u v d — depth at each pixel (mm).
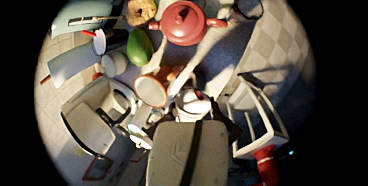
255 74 875
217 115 128
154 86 241
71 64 140
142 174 1325
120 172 1038
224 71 197
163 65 228
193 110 172
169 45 200
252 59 796
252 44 698
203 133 97
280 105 896
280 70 661
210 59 192
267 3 280
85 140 131
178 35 126
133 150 1579
